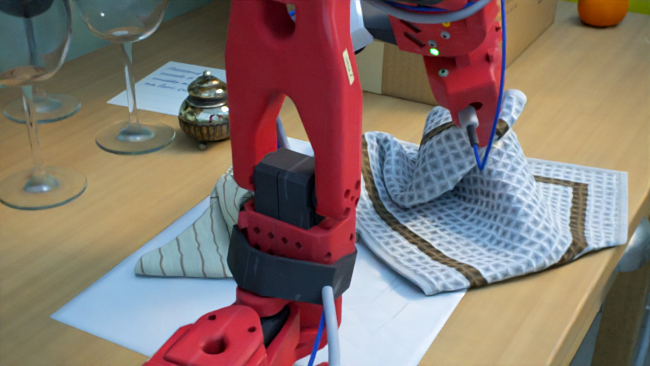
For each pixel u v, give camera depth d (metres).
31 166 0.722
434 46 0.534
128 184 0.697
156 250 0.588
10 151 0.746
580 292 0.576
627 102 0.853
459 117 0.551
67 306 0.556
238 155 0.419
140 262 0.578
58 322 0.542
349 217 0.424
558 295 0.573
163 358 0.382
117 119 0.805
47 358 0.512
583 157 0.748
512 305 0.563
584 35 1.026
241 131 0.410
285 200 0.414
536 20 0.981
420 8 0.487
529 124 0.806
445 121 0.650
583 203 0.674
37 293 0.568
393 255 0.601
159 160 0.734
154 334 0.532
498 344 0.528
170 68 0.916
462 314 0.554
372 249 0.607
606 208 0.667
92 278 0.584
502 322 0.547
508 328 0.542
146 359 0.512
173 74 0.901
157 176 0.710
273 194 0.417
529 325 0.545
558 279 0.589
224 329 0.396
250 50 0.384
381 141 0.698
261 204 0.424
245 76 0.393
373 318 0.549
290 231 0.417
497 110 0.504
